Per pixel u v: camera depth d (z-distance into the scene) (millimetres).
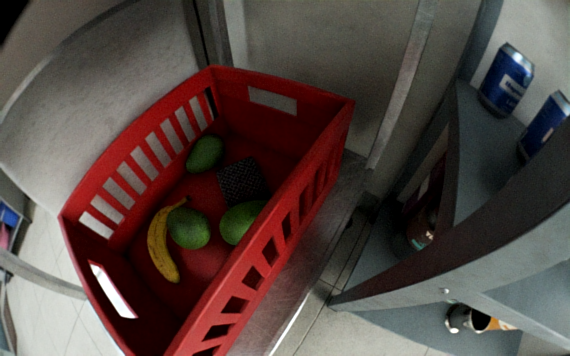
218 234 367
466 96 225
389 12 241
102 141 291
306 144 393
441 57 256
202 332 151
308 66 422
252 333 297
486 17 142
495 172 153
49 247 574
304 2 291
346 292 409
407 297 167
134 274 298
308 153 217
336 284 623
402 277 168
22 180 122
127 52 241
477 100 226
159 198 383
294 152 433
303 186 231
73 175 248
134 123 254
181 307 298
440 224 148
